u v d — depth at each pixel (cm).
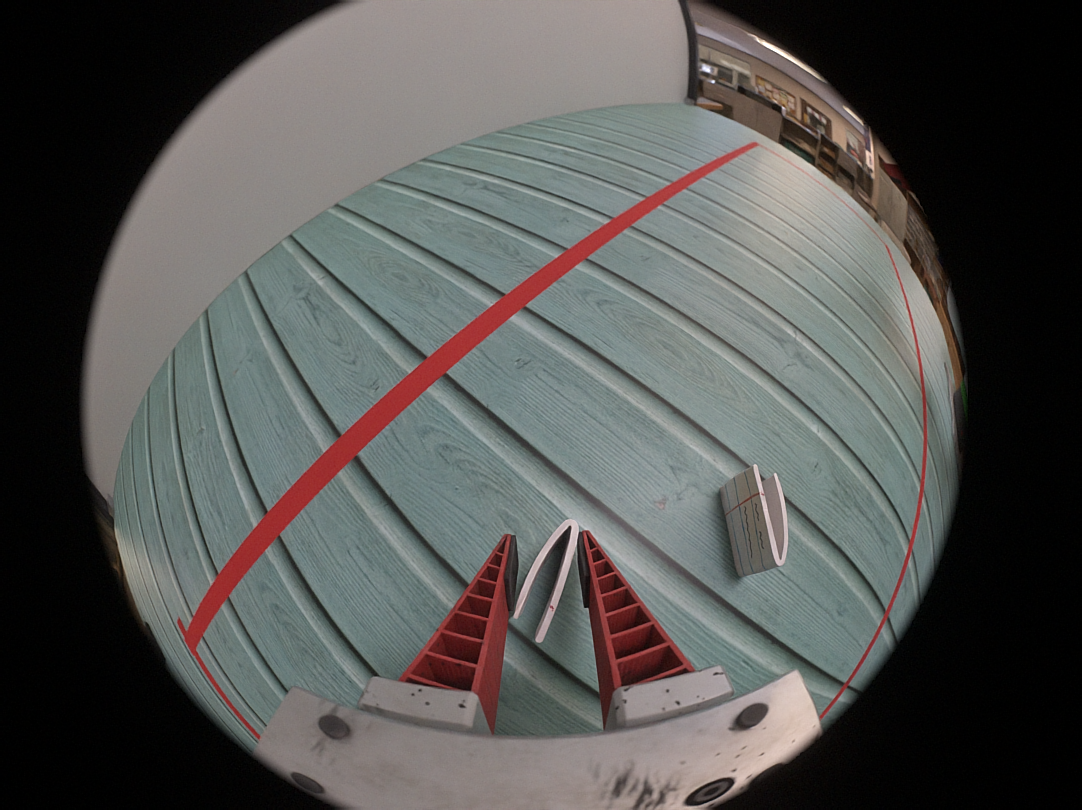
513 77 38.9
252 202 26.6
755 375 20.4
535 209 30.8
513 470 18.3
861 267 28.8
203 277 26.5
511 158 38.6
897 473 15.0
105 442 13.8
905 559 10.3
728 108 327.6
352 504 17.6
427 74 30.1
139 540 14.0
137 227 8.7
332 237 31.7
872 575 11.8
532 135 44.1
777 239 29.1
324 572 15.6
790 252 28.0
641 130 47.0
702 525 16.1
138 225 8.7
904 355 21.0
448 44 26.8
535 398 20.3
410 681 6.2
